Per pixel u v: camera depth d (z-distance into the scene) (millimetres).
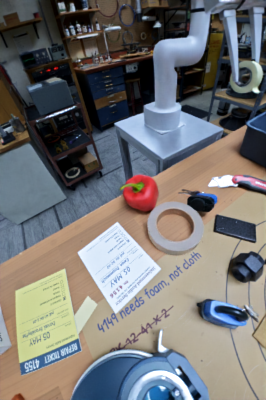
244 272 222
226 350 187
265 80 1268
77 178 1555
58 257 310
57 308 246
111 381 157
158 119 562
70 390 174
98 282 269
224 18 203
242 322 168
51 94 1028
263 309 211
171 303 237
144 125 646
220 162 445
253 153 416
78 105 1144
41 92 986
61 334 221
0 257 1233
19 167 1125
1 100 1114
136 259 289
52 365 195
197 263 273
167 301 240
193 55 431
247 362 173
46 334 221
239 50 1392
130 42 2394
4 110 1167
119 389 148
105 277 273
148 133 596
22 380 181
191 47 415
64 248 322
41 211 1484
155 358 165
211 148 495
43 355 202
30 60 1541
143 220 346
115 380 157
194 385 143
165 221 338
